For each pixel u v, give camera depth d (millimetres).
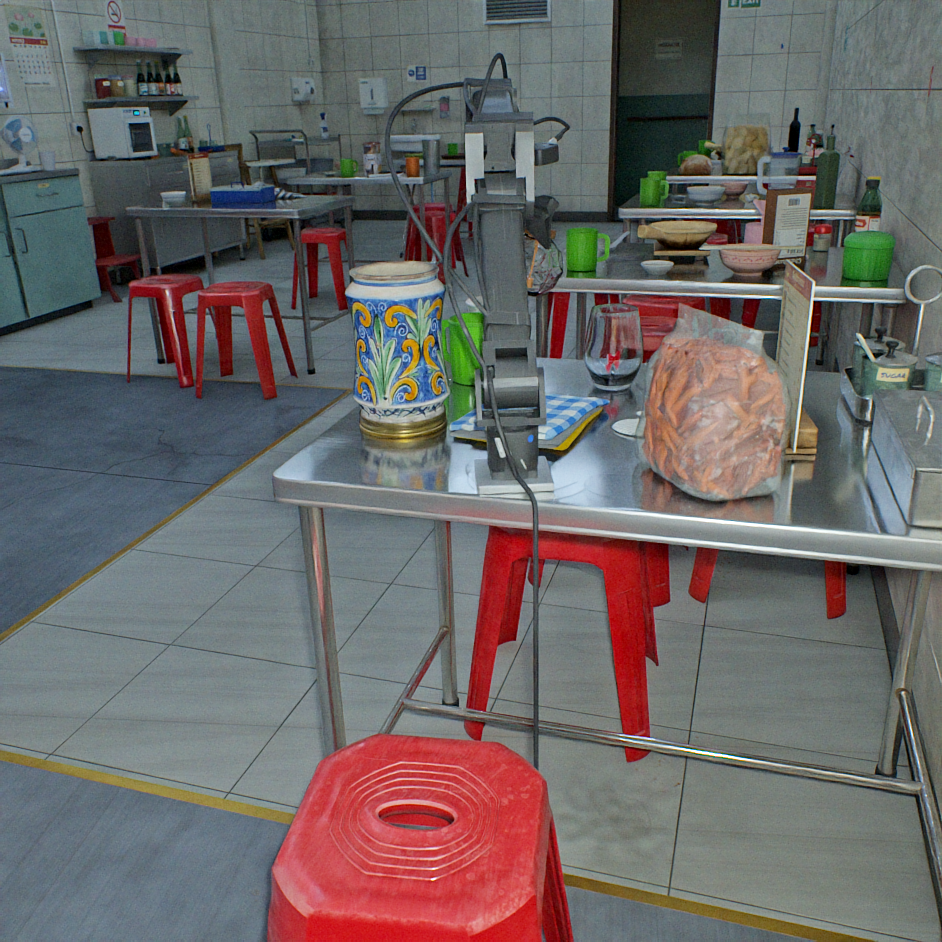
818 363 4125
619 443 1182
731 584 2320
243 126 7862
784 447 1130
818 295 2096
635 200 3864
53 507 2890
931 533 920
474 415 1270
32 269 5218
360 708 1889
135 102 6595
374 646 2101
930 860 1467
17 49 5528
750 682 1934
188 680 1998
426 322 1180
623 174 10059
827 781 1651
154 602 2318
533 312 5307
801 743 1749
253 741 1800
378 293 1151
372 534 2646
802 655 2021
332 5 8970
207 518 2781
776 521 956
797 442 1123
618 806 1608
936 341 1801
